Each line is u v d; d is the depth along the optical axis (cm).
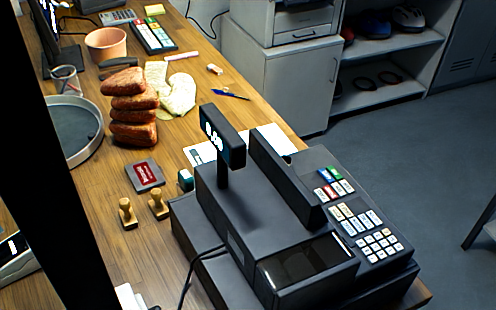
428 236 233.8
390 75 302.1
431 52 277.5
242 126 131.0
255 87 231.0
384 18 247.5
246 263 85.0
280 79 221.8
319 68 227.3
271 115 134.4
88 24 166.1
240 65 235.7
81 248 35.4
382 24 246.1
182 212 98.4
